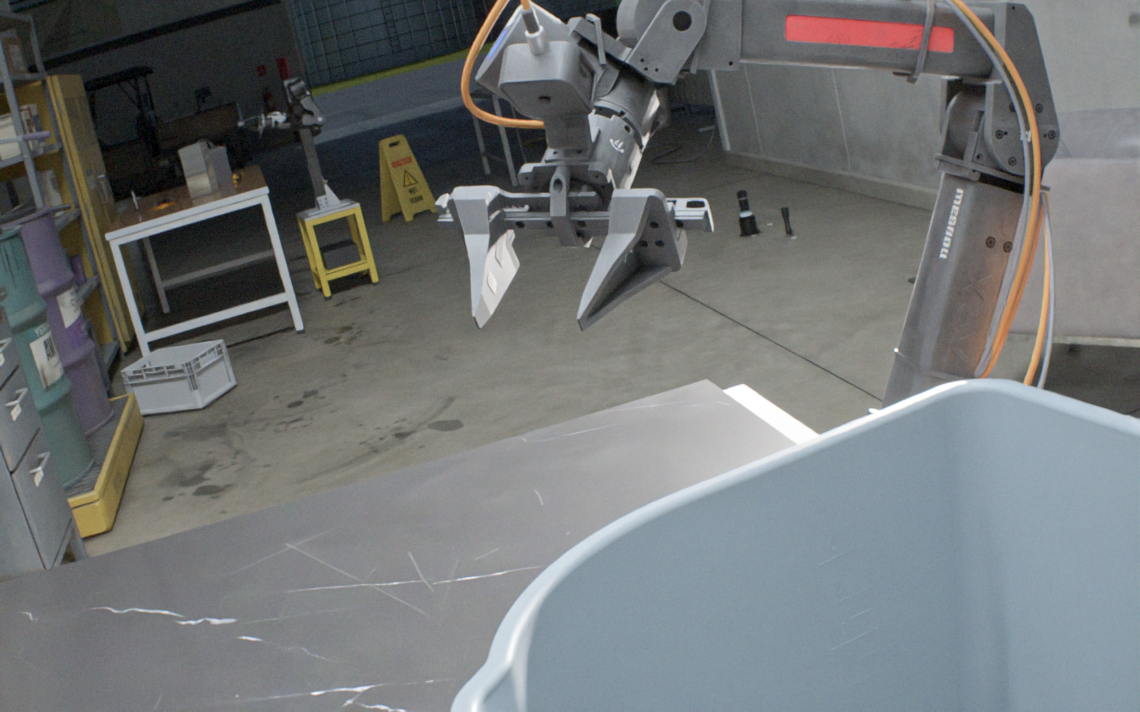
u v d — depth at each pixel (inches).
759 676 24.69
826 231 222.38
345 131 825.45
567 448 57.41
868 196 243.85
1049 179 104.76
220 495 157.78
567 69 26.36
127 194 560.22
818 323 170.15
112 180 556.77
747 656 24.50
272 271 322.93
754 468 23.97
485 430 159.08
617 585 22.71
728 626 24.22
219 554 54.22
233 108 564.20
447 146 541.74
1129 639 22.19
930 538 25.77
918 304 33.63
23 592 54.64
